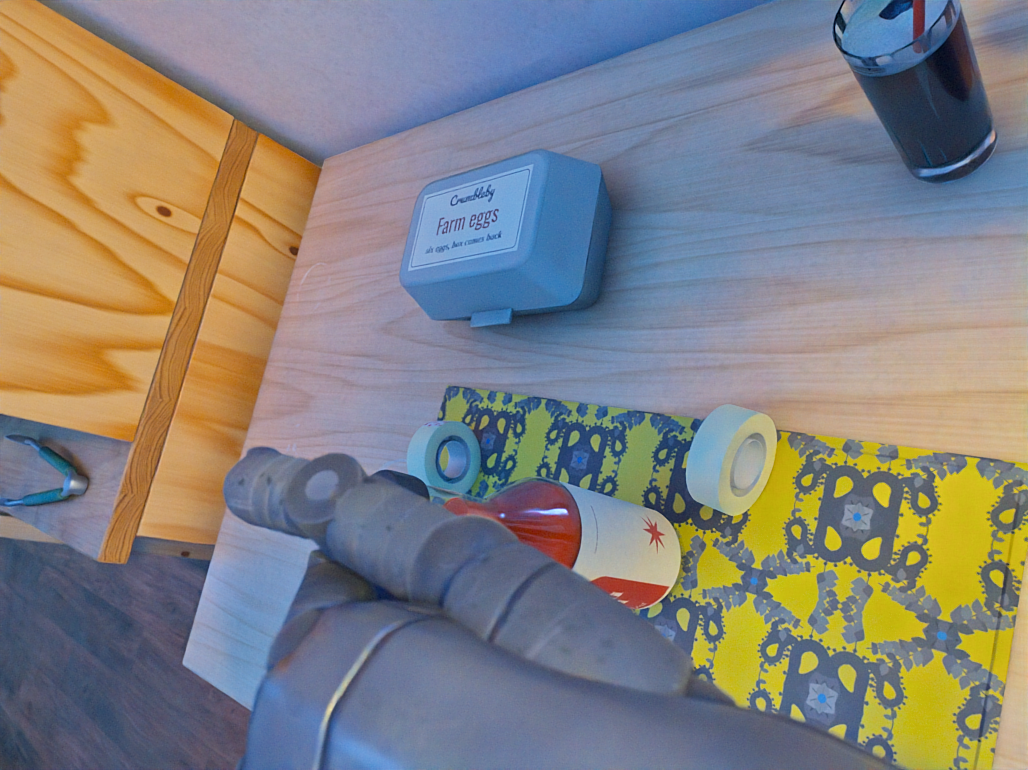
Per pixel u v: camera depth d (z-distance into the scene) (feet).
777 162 1.456
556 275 1.529
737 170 1.514
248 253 2.660
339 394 2.258
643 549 1.221
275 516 0.482
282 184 2.754
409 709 0.316
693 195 1.571
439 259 1.686
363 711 0.322
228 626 2.301
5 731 10.139
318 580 0.457
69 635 9.622
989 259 1.150
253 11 2.088
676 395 1.458
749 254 1.439
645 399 1.504
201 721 6.990
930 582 1.074
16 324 2.136
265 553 2.279
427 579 0.400
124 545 2.368
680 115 1.660
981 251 1.161
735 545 1.284
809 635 1.163
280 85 2.449
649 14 1.780
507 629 0.344
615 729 0.288
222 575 2.412
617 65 1.847
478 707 0.308
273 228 2.731
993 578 1.025
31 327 2.164
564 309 1.683
